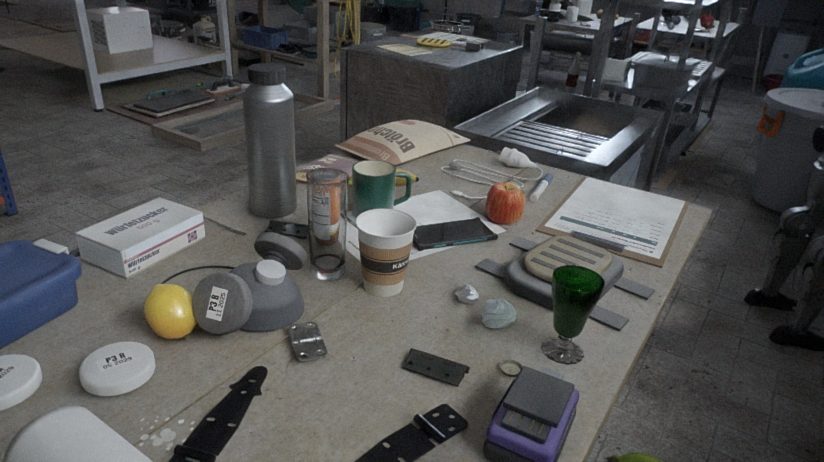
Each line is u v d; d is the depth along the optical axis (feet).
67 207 8.856
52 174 9.829
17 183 9.458
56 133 11.451
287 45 15.154
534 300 3.019
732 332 7.095
